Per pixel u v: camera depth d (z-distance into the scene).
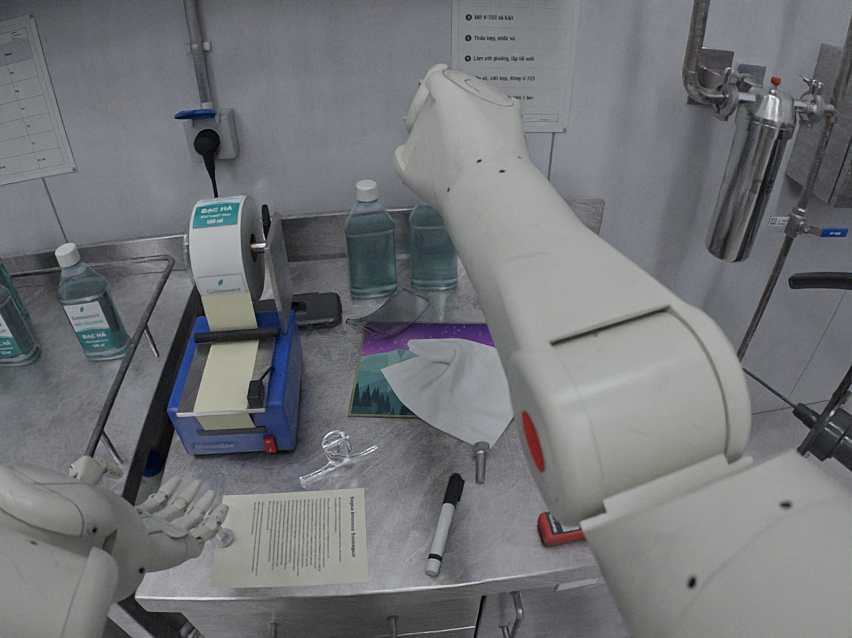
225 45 0.838
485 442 0.671
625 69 0.933
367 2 0.823
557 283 0.257
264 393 0.628
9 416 0.723
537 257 0.275
